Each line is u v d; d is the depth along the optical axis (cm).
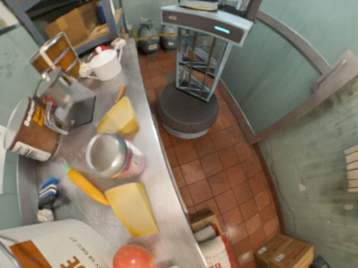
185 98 99.4
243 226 92.4
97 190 18.7
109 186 21.0
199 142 119.0
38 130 14.2
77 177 18.2
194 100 99.3
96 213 18.5
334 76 22.5
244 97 106.0
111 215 19.0
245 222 93.9
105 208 19.3
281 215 88.9
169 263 16.3
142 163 20.2
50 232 6.9
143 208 17.9
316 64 30.2
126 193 16.9
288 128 70.9
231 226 92.4
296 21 25.4
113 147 13.0
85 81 30.4
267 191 105.9
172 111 94.0
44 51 11.8
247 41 70.5
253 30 58.6
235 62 96.6
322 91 33.7
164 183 22.4
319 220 40.4
